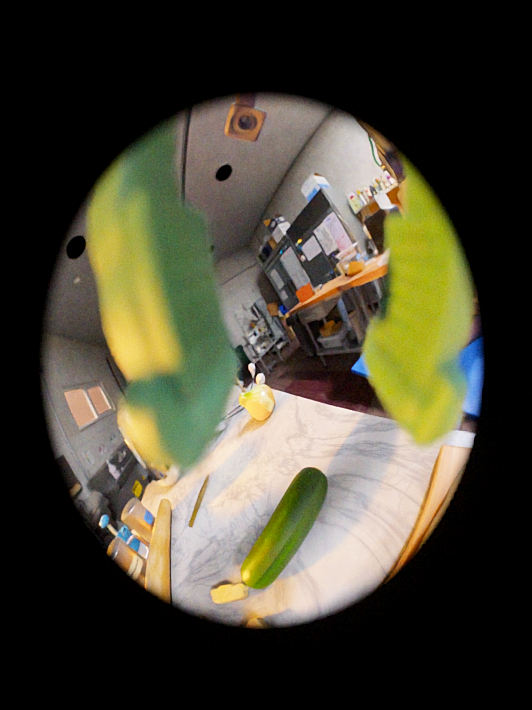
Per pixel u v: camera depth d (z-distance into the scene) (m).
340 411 0.244
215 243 3.848
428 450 0.087
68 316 1.188
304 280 3.289
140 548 0.172
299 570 0.087
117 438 1.986
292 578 0.082
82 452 0.969
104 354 2.807
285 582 0.081
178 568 0.125
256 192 2.804
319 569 0.079
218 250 4.328
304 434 0.262
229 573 0.109
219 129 0.916
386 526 0.073
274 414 0.383
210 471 0.343
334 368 2.021
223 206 2.650
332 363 2.153
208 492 0.278
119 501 0.963
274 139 1.440
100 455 1.322
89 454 1.092
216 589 0.084
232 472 0.295
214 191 2.081
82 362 1.741
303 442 0.249
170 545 0.175
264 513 0.176
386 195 1.283
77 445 0.927
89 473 0.899
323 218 2.069
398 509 0.076
